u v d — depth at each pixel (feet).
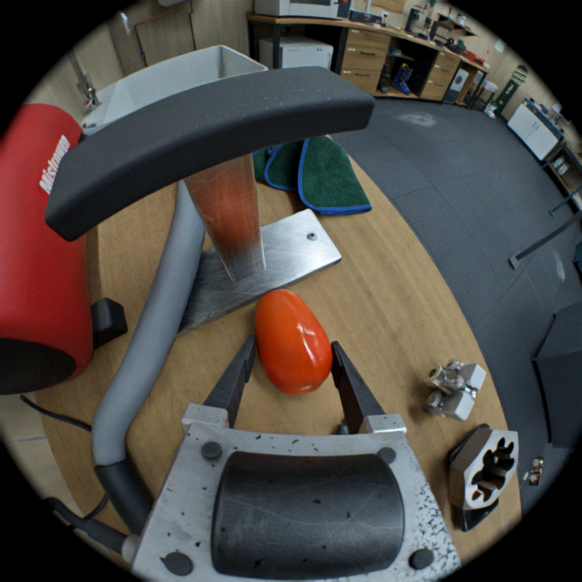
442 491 0.450
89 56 1.233
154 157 0.174
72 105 1.096
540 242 3.368
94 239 0.687
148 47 3.060
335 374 0.455
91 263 0.654
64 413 0.466
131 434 0.486
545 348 3.191
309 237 0.663
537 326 3.754
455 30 4.099
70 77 0.926
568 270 4.579
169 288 0.493
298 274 0.630
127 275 0.646
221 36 3.777
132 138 0.172
